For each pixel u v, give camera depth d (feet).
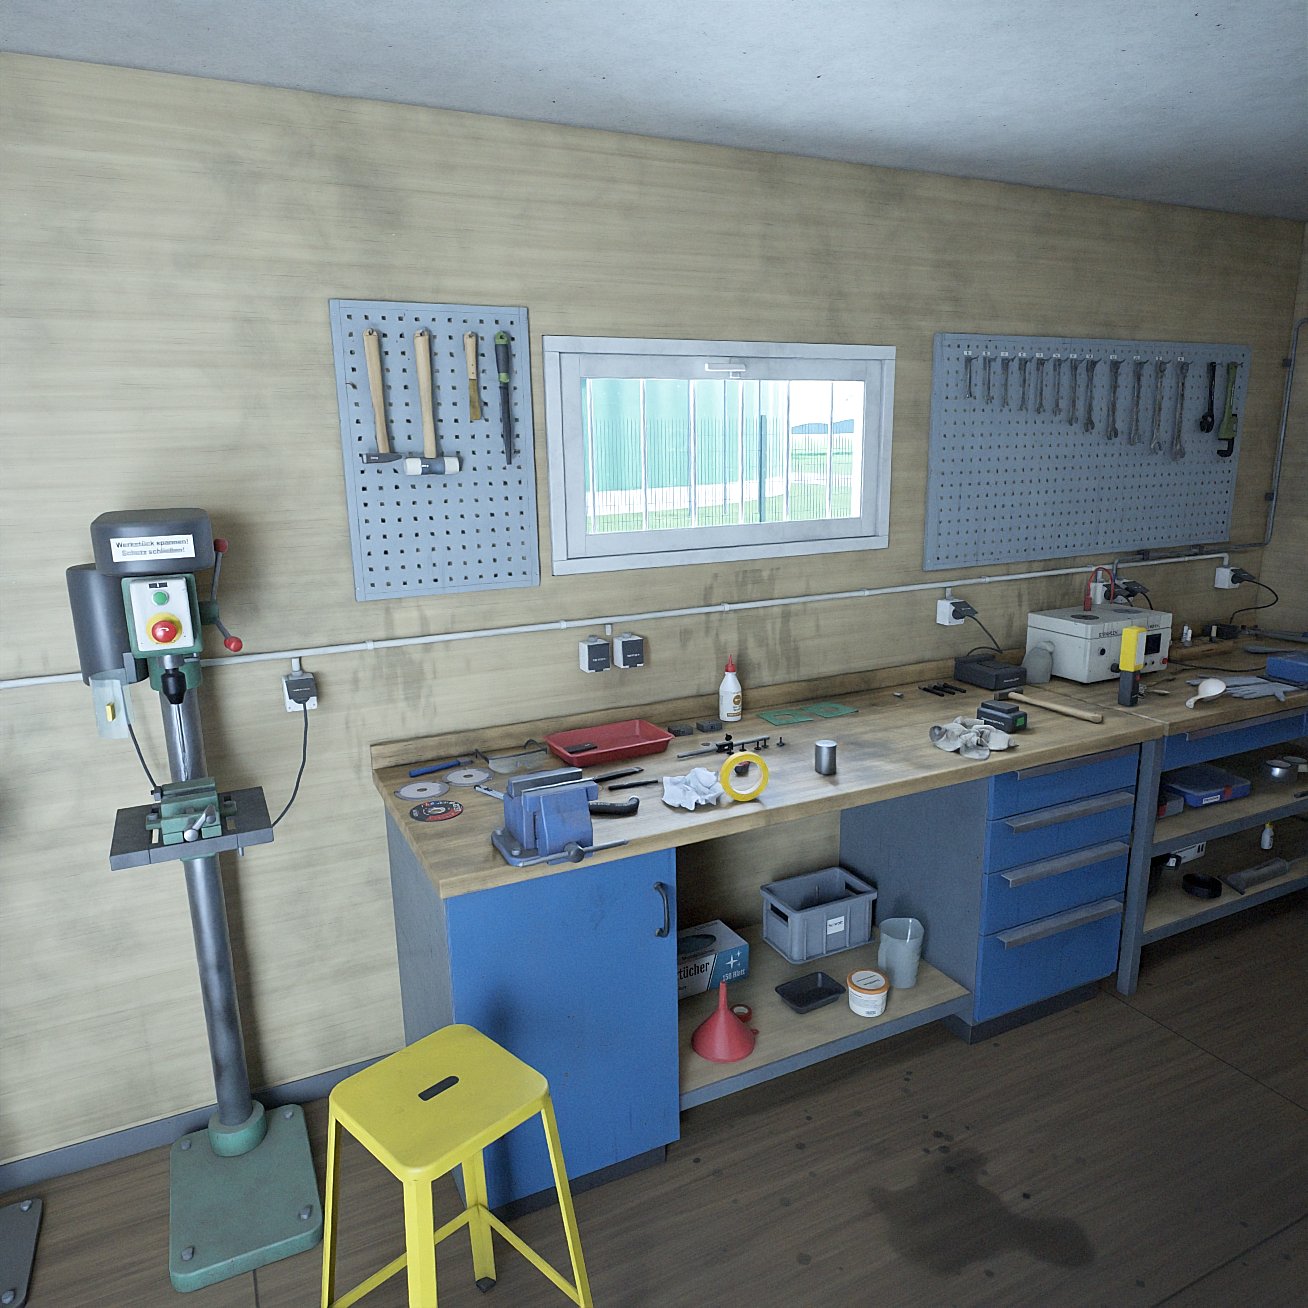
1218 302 11.169
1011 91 6.904
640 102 7.000
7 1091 7.101
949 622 10.057
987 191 9.395
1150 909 9.950
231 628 7.144
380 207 7.018
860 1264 6.463
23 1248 6.627
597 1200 7.042
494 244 7.428
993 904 8.294
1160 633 10.162
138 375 6.560
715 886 9.629
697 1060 7.673
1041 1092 8.107
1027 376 10.029
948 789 8.495
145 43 5.821
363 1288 5.549
